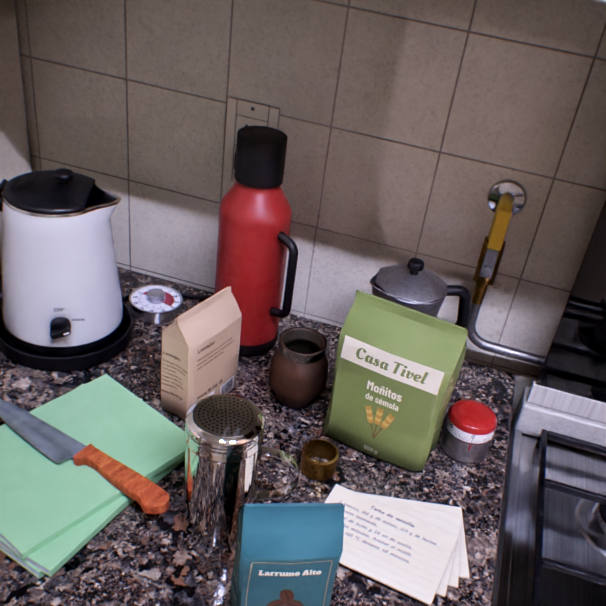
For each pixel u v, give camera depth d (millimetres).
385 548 793
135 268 1206
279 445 914
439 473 913
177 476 849
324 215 1063
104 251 940
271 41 950
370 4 894
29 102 1093
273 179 915
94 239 917
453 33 887
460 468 925
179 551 765
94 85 1050
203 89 1010
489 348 1057
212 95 1011
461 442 915
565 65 873
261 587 628
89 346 977
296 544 611
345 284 1115
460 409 921
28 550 710
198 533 768
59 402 881
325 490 863
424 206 1015
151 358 1018
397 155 986
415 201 1014
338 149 1004
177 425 918
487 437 912
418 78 926
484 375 1095
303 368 922
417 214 1024
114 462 796
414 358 819
